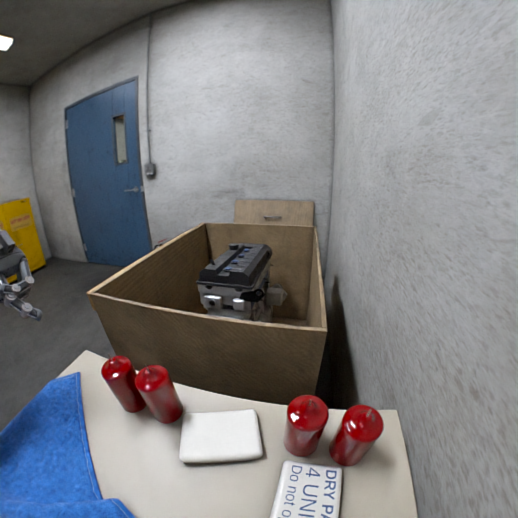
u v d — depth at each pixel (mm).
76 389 276
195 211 2159
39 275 2295
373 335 585
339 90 1308
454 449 163
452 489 130
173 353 596
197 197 2102
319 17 1303
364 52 627
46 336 1301
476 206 211
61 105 1940
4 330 1216
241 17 1394
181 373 629
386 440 228
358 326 761
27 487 98
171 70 1669
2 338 1124
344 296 1091
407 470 179
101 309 599
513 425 99
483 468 107
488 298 183
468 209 227
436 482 163
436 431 213
